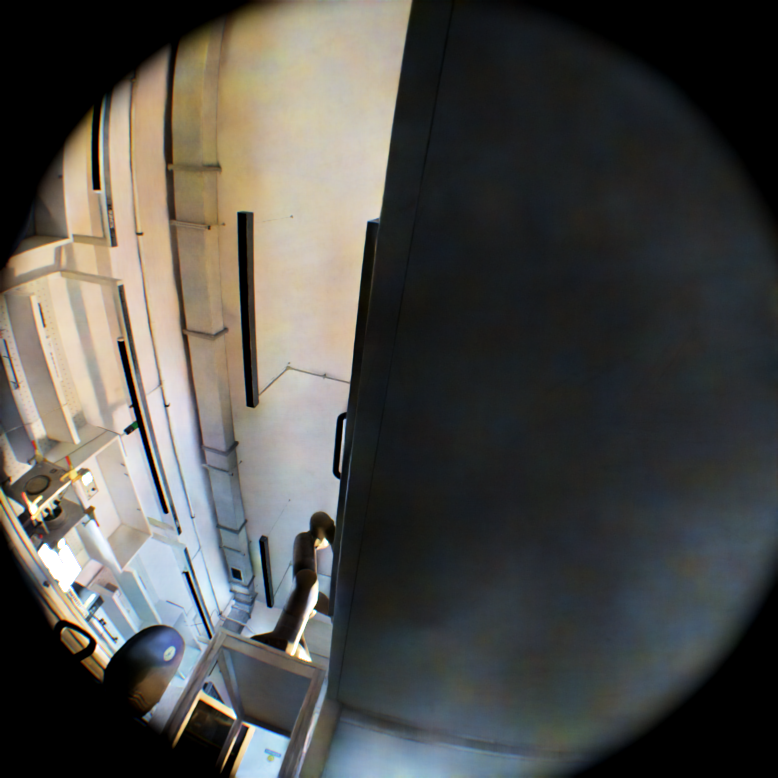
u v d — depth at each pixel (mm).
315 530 1759
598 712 675
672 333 295
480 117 249
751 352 287
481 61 230
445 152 265
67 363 2231
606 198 258
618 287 288
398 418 393
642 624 495
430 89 245
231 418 3762
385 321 342
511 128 249
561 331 315
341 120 2315
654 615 480
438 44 229
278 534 4694
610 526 411
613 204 259
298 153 2466
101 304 2459
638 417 339
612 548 428
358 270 2809
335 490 4064
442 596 538
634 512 395
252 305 2421
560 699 660
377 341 353
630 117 228
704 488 362
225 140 2495
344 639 673
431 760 1058
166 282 2882
